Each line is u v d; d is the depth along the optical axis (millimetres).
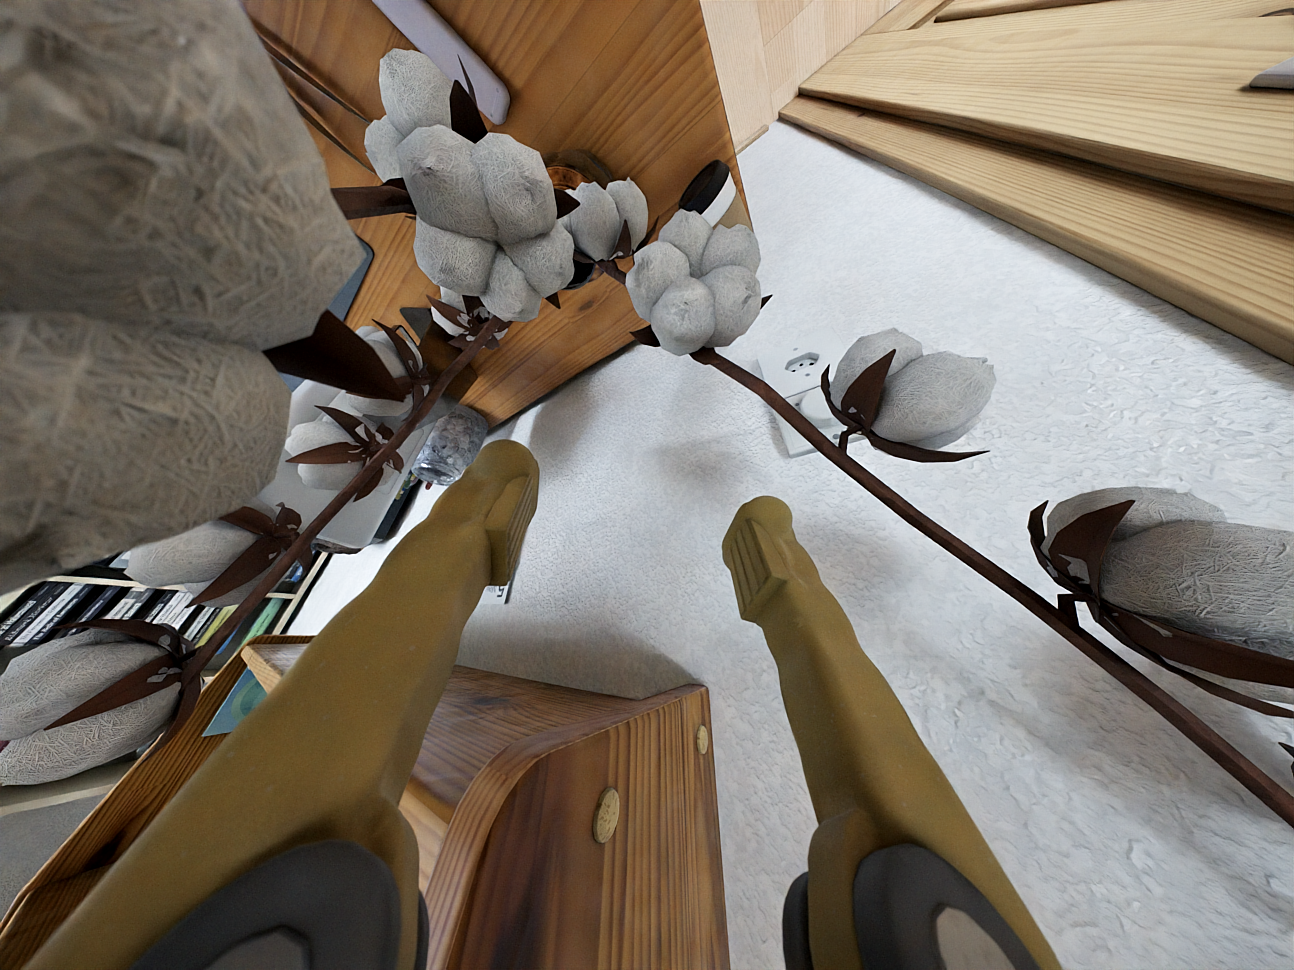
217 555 140
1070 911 104
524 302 122
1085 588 88
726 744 190
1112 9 249
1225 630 63
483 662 370
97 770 881
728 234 112
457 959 61
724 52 610
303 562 184
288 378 578
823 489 232
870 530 201
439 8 220
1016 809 120
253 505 163
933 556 175
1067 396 172
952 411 89
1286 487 117
